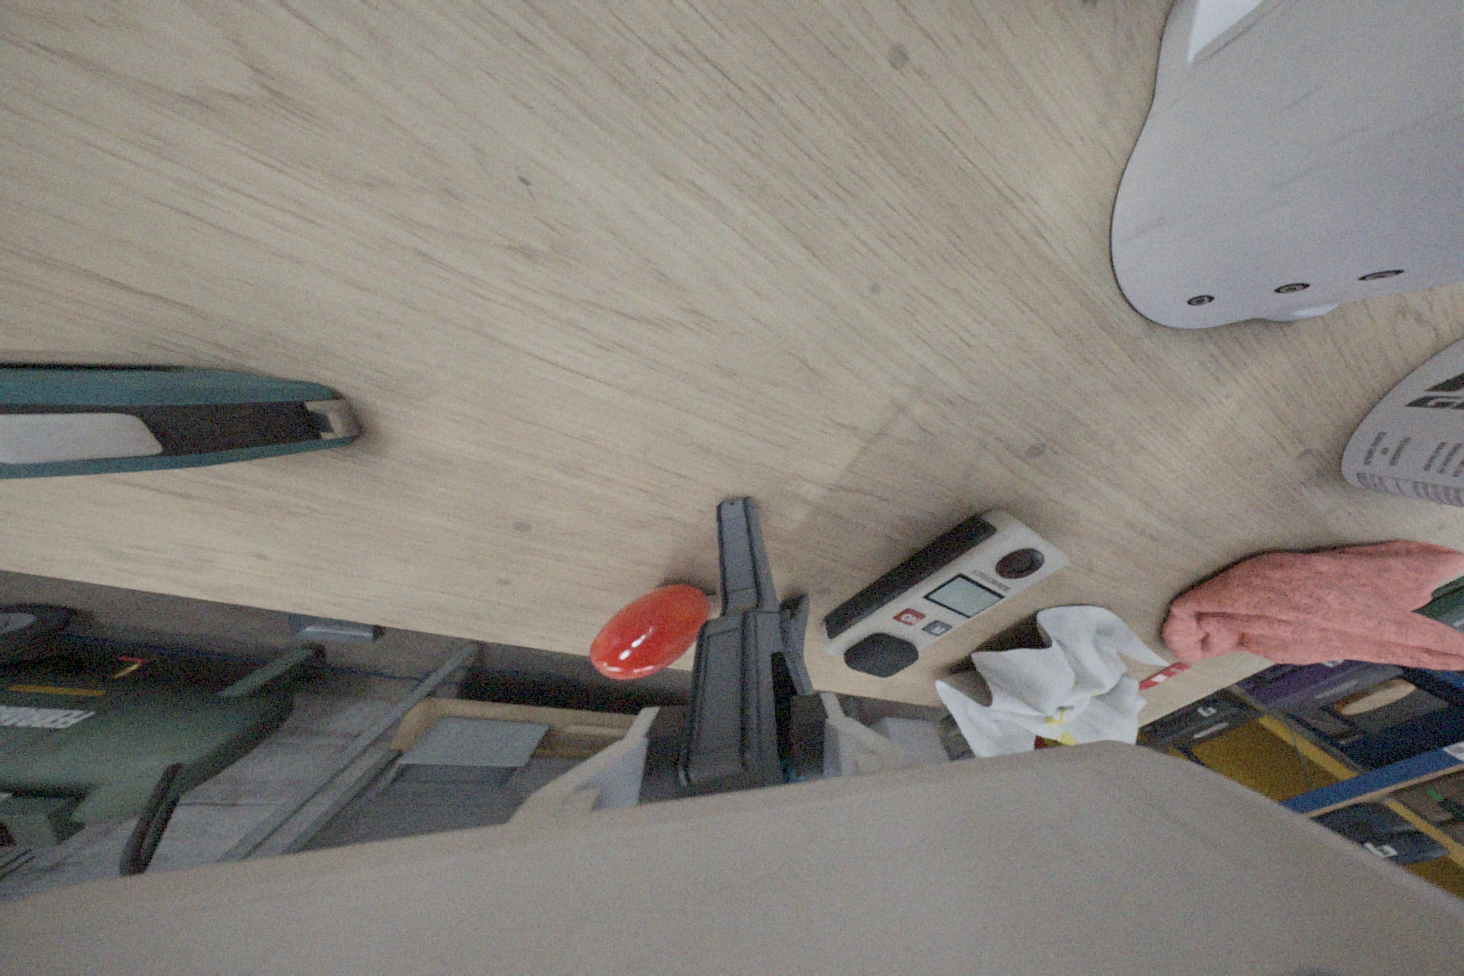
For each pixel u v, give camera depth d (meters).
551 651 1.468
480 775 1.314
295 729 1.308
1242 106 0.100
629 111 0.104
